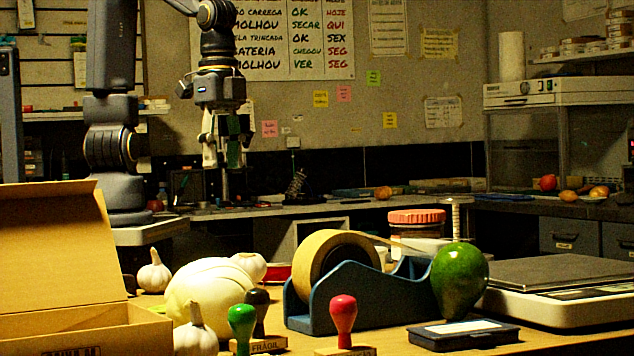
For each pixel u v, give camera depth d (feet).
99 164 6.069
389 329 4.286
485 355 3.733
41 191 3.985
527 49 16.133
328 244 4.256
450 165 16.837
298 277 4.300
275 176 15.546
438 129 16.745
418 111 16.578
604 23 14.528
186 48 14.926
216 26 5.369
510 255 16.840
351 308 3.620
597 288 4.270
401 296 4.373
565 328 4.024
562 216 12.295
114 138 6.009
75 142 14.298
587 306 4.042
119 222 5.969
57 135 14.192
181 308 4.007
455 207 5.341
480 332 3.868
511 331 3.939
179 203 14.086
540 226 12.705
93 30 6.008
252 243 15.421
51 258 3.891
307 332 4.224
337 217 13.976
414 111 16.547
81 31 14.227
